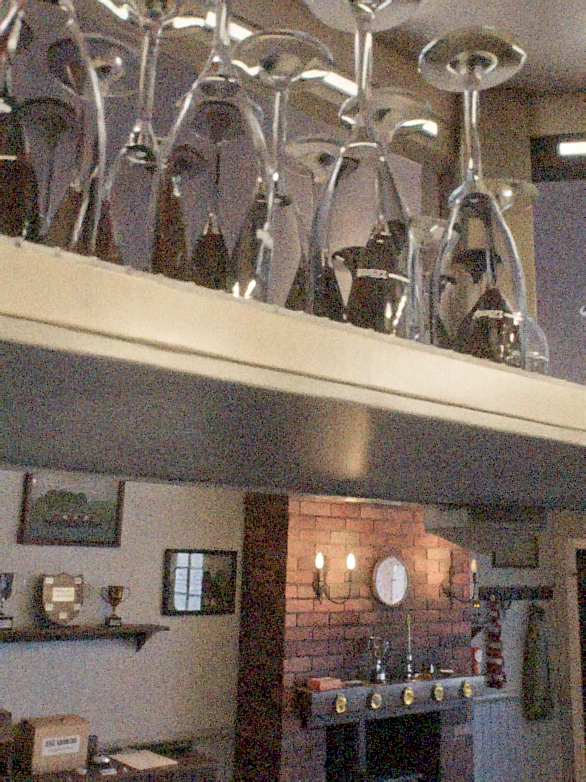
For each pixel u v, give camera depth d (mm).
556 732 6031
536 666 5831
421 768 4730
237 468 547
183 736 4094
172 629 4173
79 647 3851
